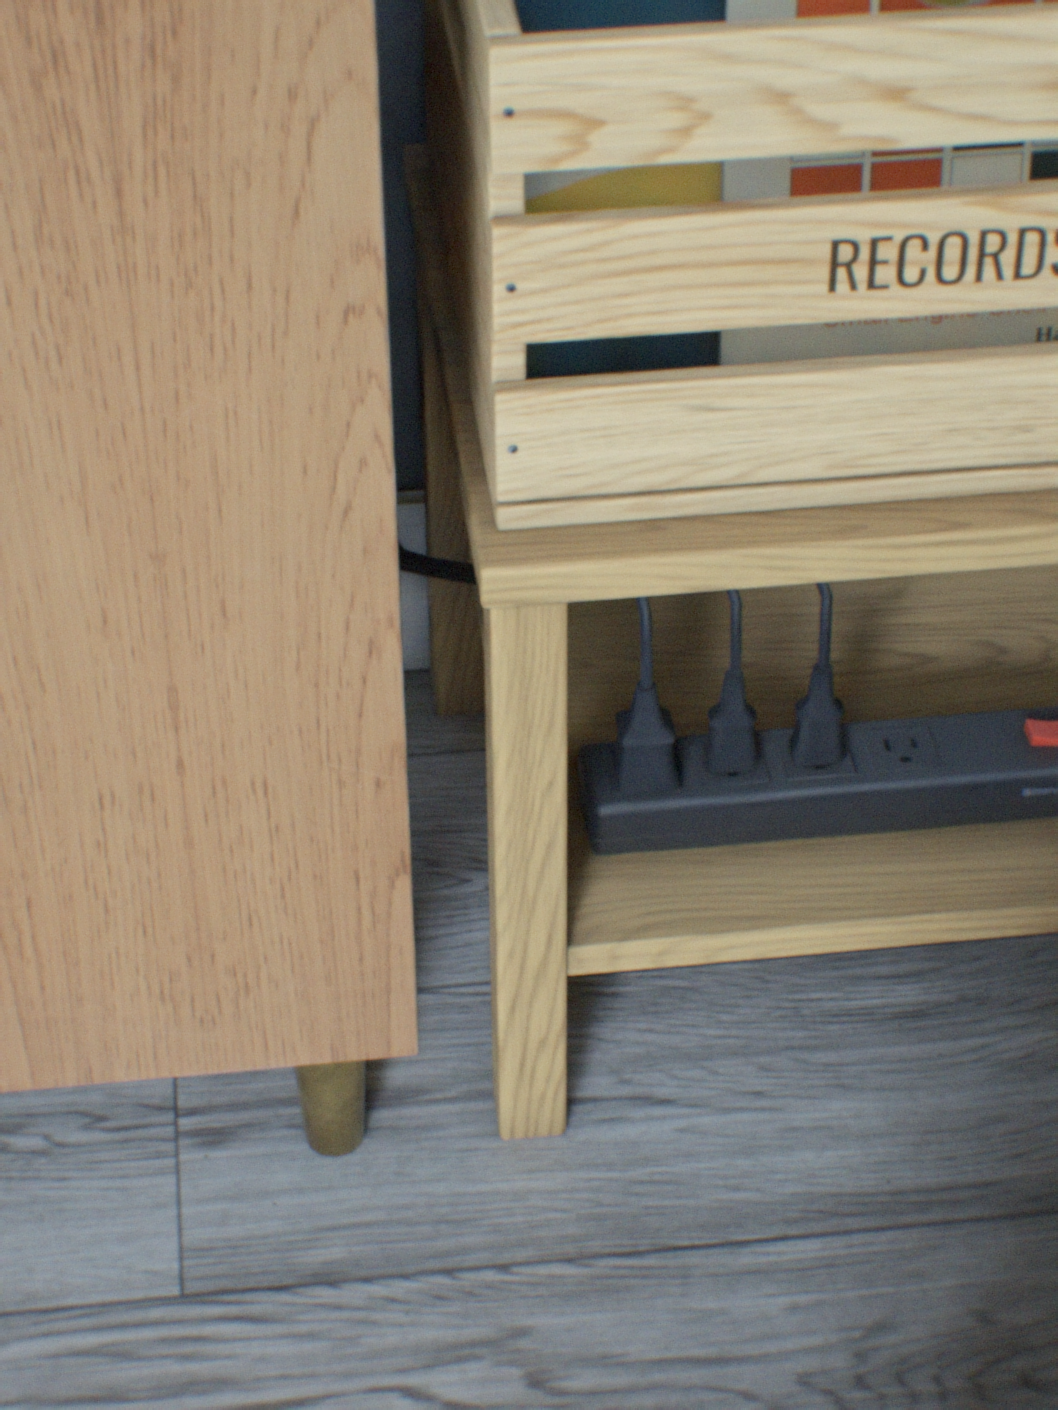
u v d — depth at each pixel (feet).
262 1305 4.275
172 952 3.978
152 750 3.752
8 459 3.448
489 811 4.173
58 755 3.739
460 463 4.014
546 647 3.914
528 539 3.860
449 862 5.025
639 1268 4.323
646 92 3.491
